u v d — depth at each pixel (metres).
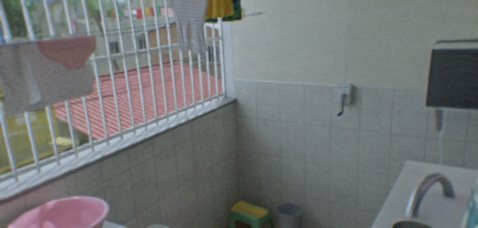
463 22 2.368
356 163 2.909
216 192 3.210
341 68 2.777
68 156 2.134
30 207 1.883
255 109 3.223
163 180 2.638
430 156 2.645
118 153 2.256
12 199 1.791
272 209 3.411
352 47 2.703
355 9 2.631
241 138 3.374
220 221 3.313
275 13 2.916
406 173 0.717
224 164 3.267
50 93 1.811
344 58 2.748
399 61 2.582
